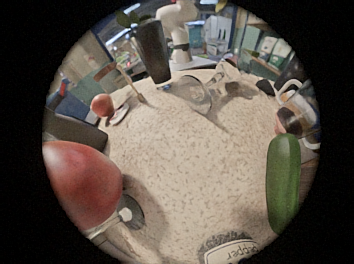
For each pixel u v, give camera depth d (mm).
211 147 102
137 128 140
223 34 1814
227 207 63
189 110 136
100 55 684
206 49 3218
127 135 137
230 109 124
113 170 62
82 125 80
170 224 63
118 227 56
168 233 55
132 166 107
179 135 118
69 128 54
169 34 2583
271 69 241
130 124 149
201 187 82
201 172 90
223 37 1960
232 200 65
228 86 156
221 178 82
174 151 108
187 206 73
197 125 120
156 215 70
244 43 499
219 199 70
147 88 210
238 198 65
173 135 120
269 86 108
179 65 396
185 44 292
